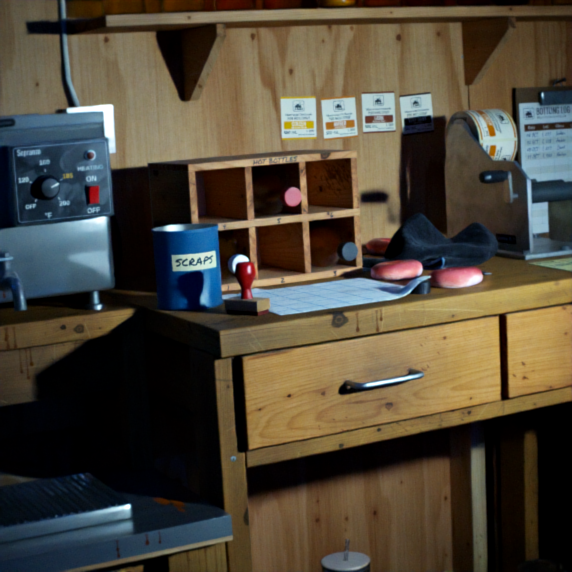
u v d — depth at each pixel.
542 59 2.735
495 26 2.528
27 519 1.795
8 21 2.202
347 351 1.856
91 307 1.990
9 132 1.884
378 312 1.859
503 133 2.414
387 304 1.878
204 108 2.390
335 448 1.886
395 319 1.874
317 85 2.493
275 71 2.448
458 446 2.817
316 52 2.484
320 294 1.997
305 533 2.706
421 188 2.627
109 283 1.982
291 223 2.184
